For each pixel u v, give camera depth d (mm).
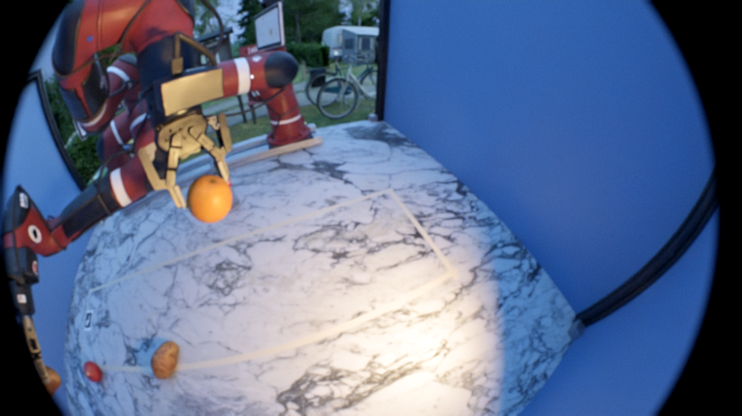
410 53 667
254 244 496
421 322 370
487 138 524
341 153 809
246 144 826
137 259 413
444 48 512
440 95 633
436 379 284
